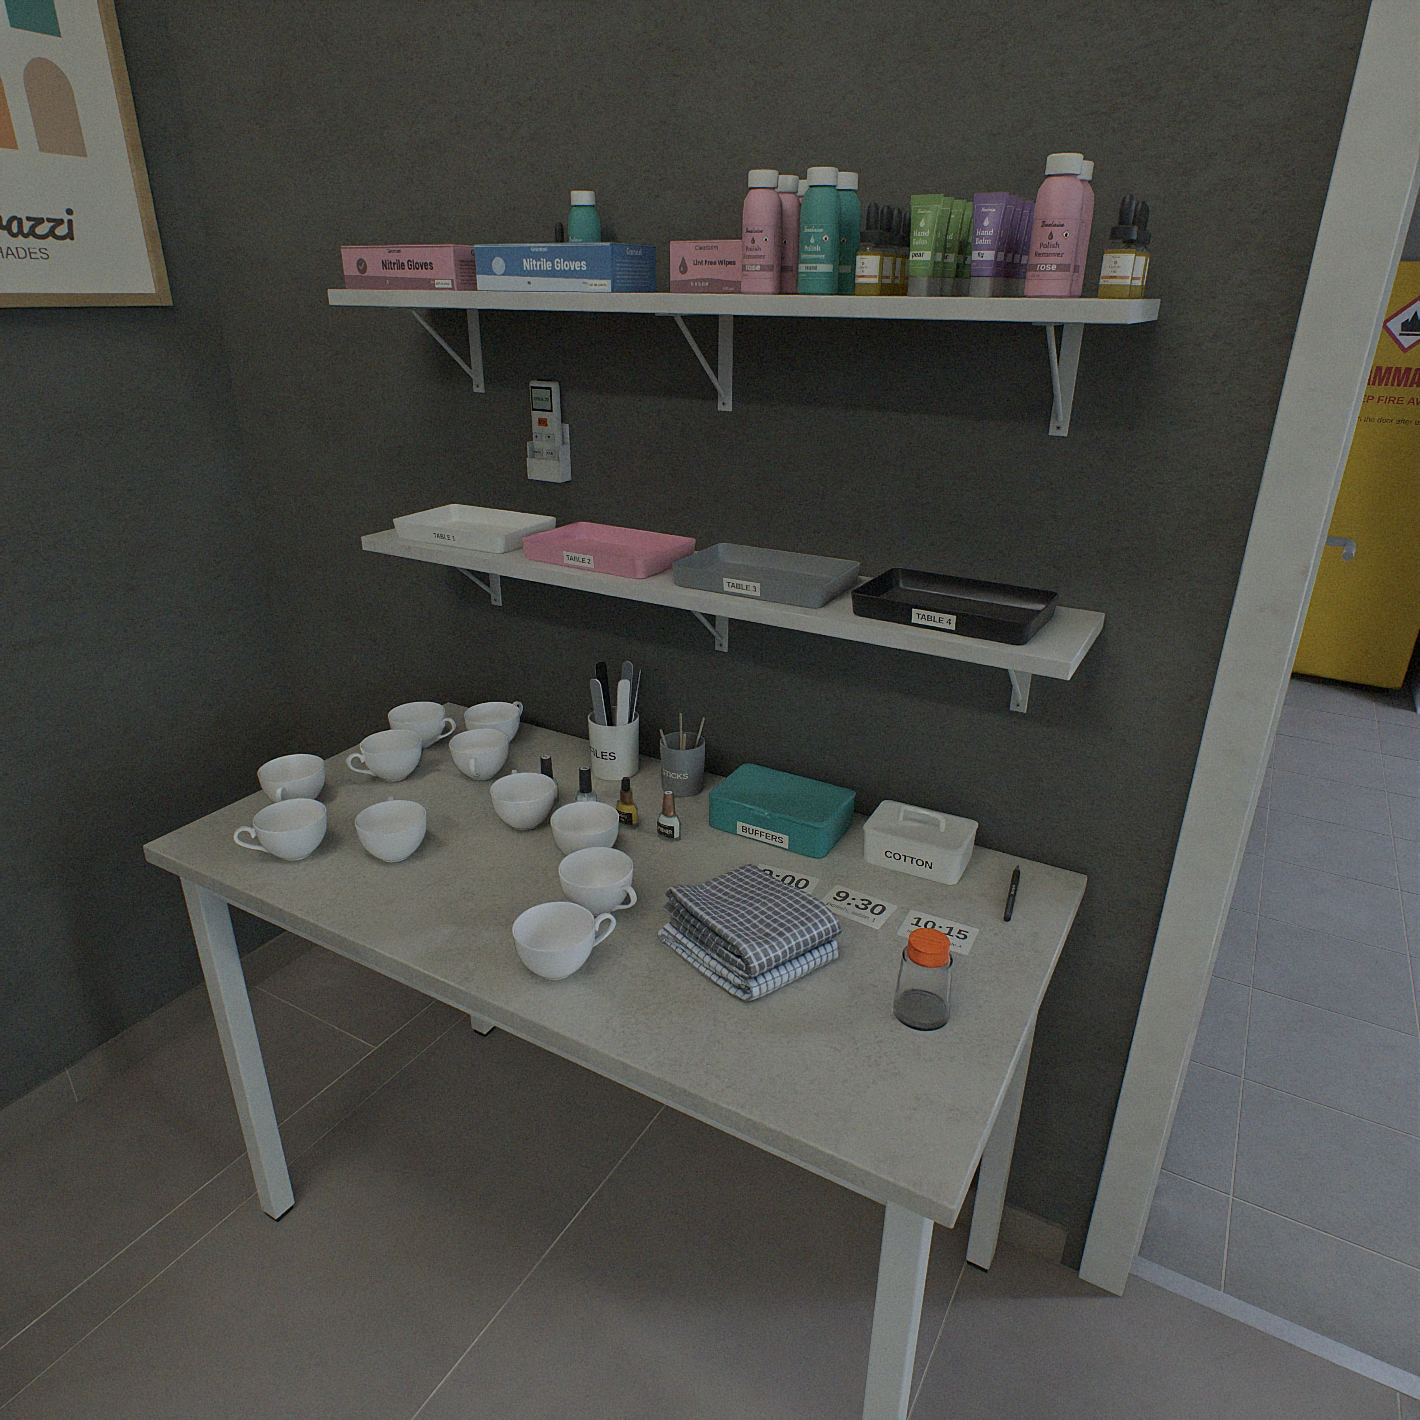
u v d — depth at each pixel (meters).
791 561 1.394
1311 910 2.587
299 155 1.644
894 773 1.477
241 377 1.906
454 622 1.843
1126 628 1.235
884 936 1.221
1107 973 1.413
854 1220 1.712
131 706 1.882
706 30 1.242
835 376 1.312
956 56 1.114
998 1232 1.622
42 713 1.743
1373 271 0.984
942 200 1.004
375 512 1.848
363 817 1.376
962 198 1.161
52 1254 1.638
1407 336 3.528
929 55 1.127
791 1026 1.071
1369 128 0.949
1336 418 1.041
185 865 1.359
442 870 1.350
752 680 1.548
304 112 1.607
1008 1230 1.660
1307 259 1.018
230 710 2.072
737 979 1.099
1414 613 3.805
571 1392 1.441
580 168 1.395
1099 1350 1.506
